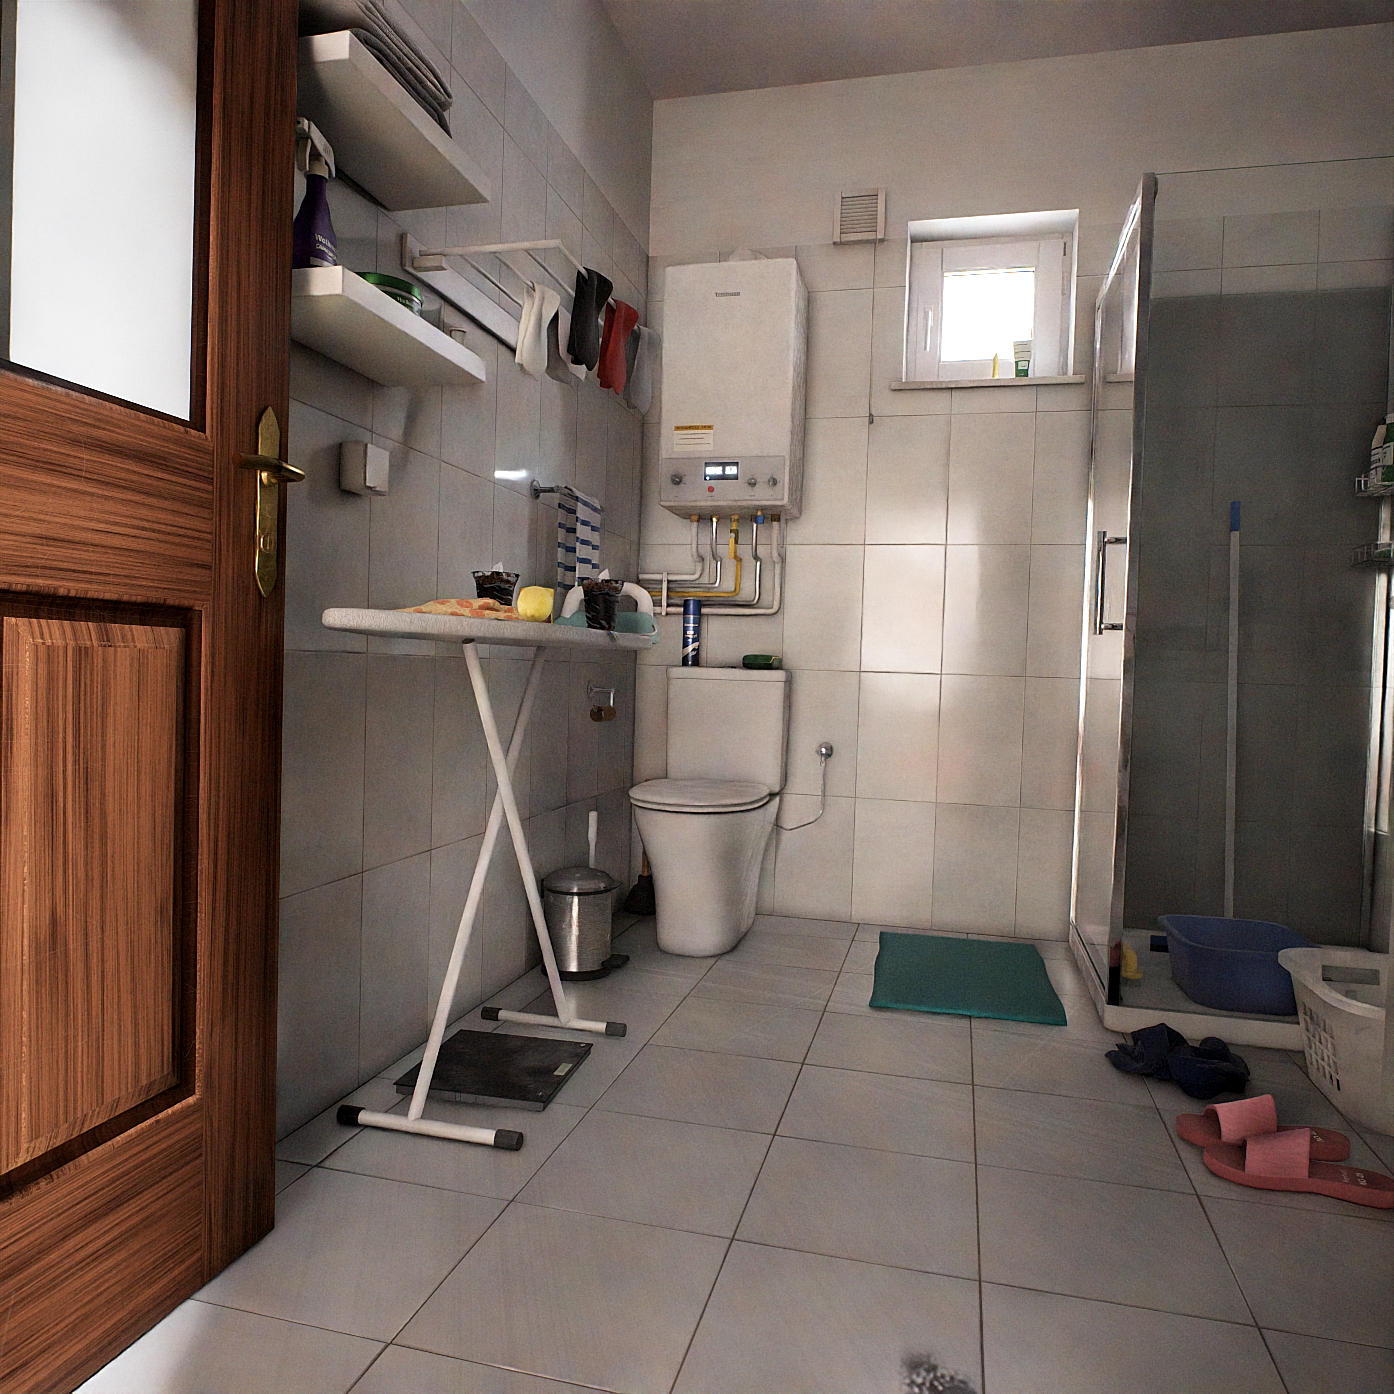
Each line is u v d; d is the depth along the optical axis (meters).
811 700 3.252
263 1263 1.314
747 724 3.120
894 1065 2.059
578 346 1.956
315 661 1.696
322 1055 1.756
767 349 2.970
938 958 2.823
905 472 3.163
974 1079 1.999
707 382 3.017
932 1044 2.183
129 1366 1.113
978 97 3.084
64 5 1.010
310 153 1.473
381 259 1.838
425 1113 1.771
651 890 3.281
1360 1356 1.194
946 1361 1.167
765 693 3.103
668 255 3.336
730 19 2.905
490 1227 1.418
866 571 3.200
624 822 3.334
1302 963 2.126
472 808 2.274
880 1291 1.298
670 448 3.049
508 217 2.332
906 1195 1.542
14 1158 0.991
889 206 3.157
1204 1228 1.471
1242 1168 1.609
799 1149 1.682
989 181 3.082
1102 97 2.997
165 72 1.141
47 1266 1.027
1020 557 3.084
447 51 2.034
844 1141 1.716
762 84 3.225
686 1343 1.186
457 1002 2.238
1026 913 3.103
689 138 3.310
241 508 1.266
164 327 1.156
